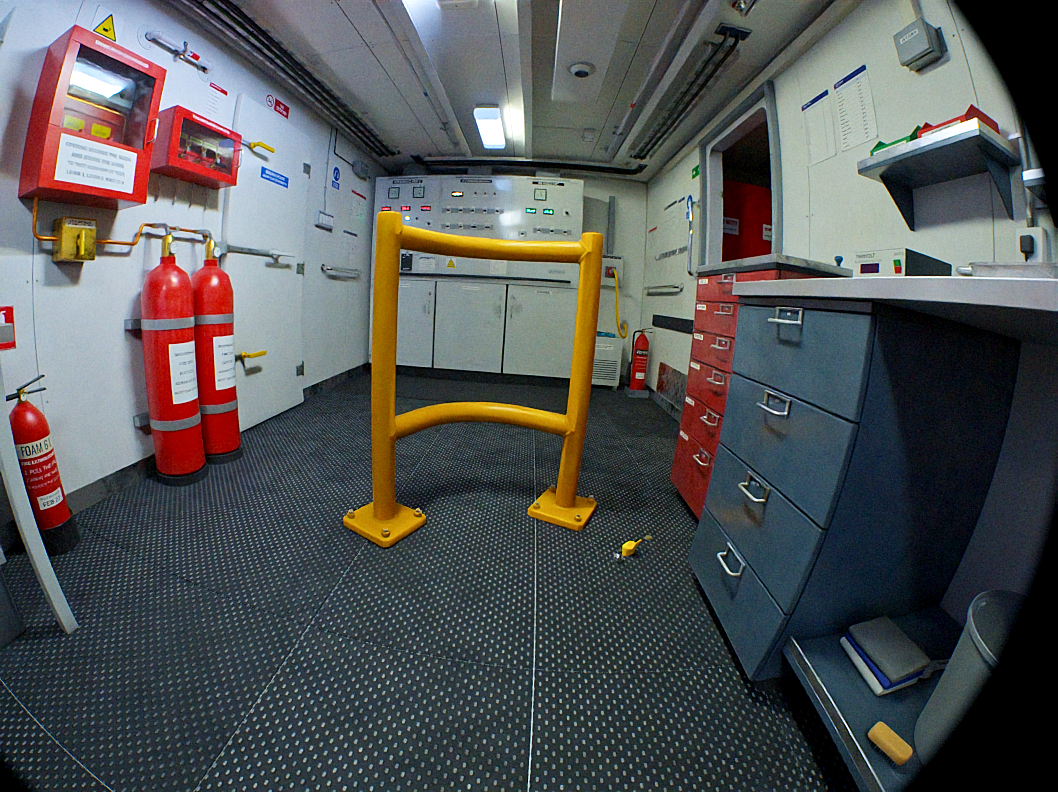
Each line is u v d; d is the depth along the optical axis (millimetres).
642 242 3967
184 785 371
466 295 3845
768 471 750
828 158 1108
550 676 763
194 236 1687
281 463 1832
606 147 3061
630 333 4147
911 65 532
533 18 1483
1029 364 343
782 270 945
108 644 615
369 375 3964
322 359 3219
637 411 3111
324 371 3270
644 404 3345
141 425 1413
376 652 818
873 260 700
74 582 757
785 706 546
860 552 518
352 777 487
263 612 886
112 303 1260
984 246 465
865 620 533
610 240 3972
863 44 725
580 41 1504
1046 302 130
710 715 587
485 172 3810
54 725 346
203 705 561
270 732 547
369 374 4013
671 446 2315
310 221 2793
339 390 3311
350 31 1603
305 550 1194
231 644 752
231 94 1697
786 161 1417
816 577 542
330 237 3138
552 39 1644
